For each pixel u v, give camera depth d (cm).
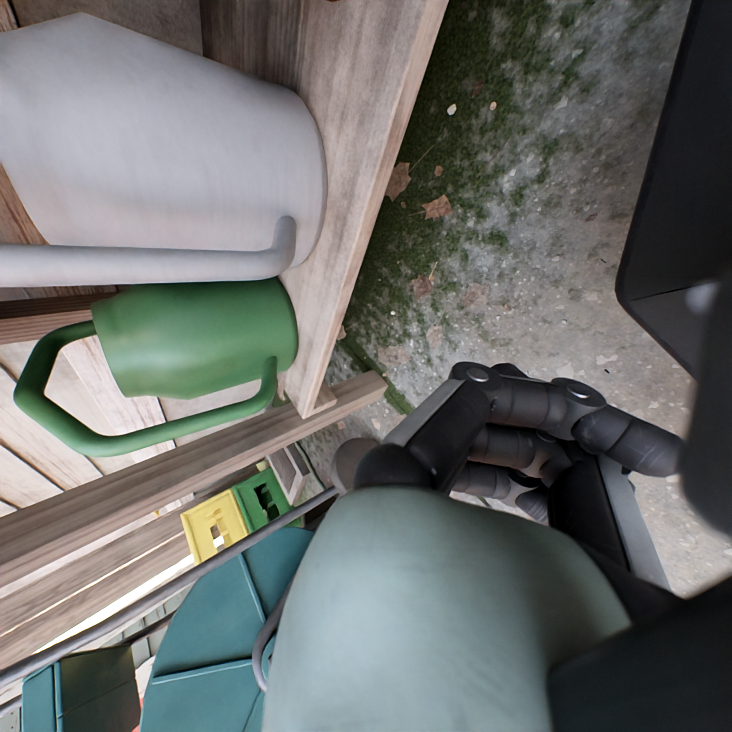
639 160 26.8
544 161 32.3
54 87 16.3
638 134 26.4
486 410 8.3
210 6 37.5
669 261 13.8
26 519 31.4
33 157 17.0
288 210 26.3
